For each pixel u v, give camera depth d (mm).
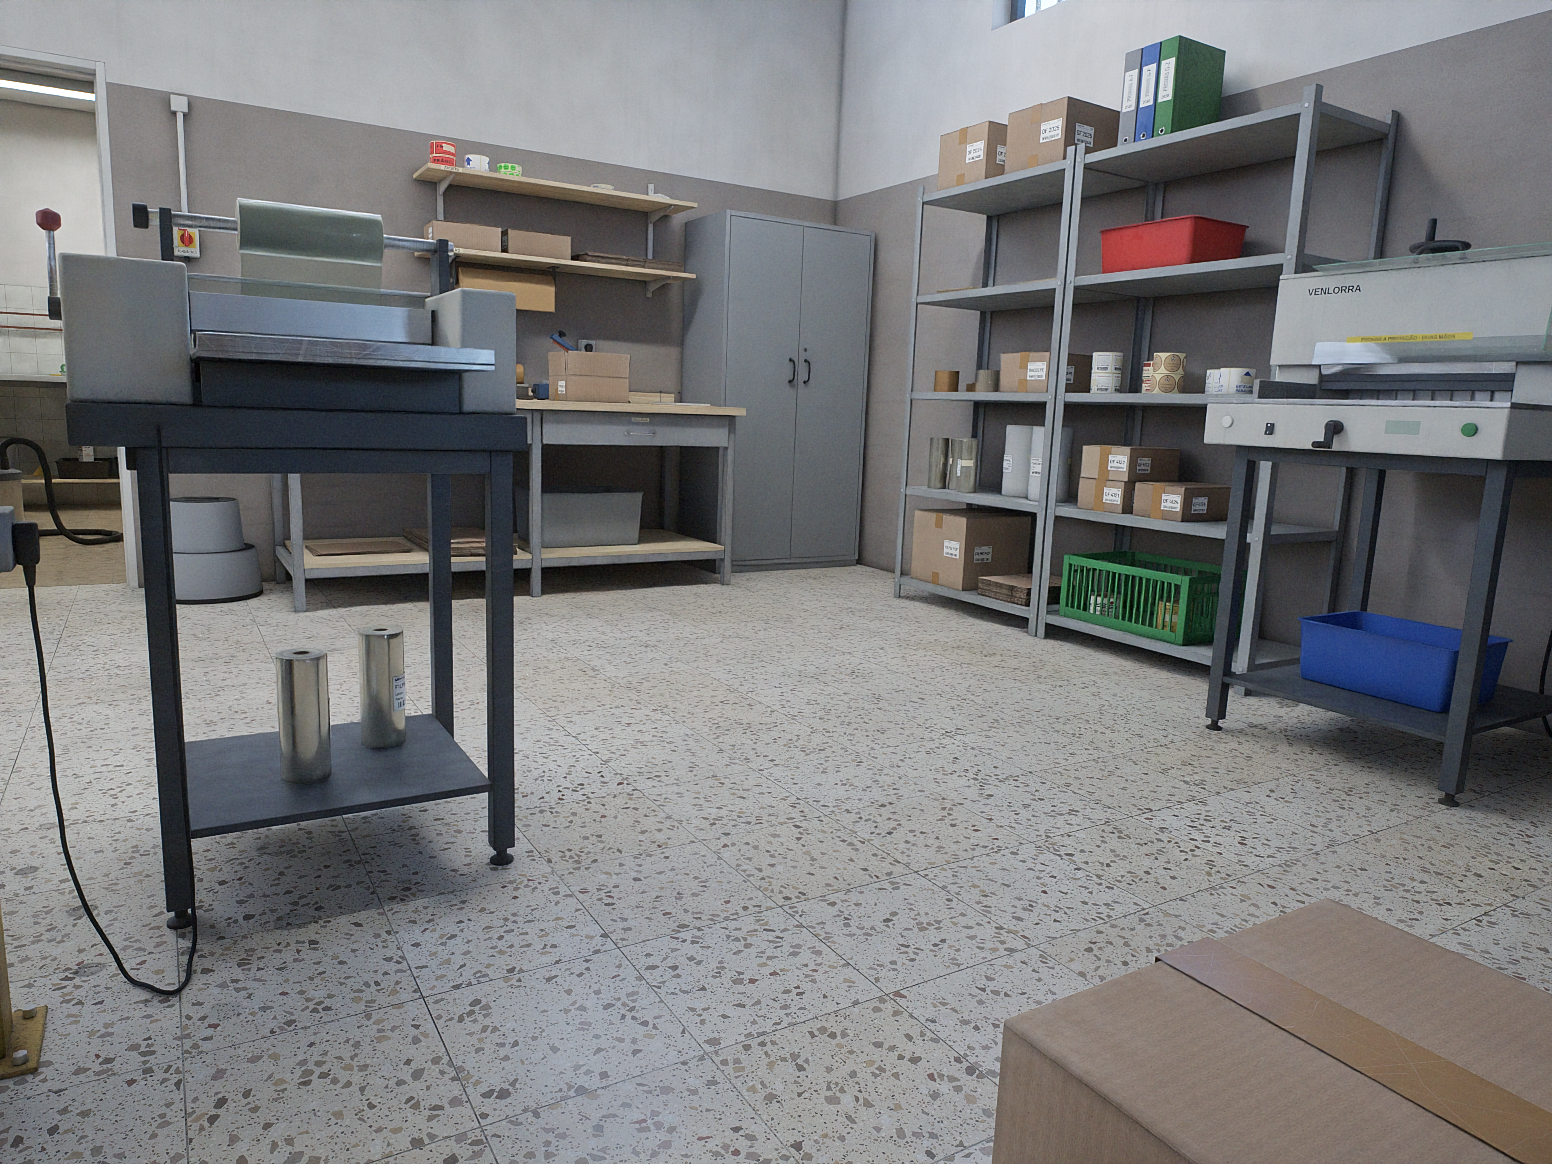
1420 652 2541
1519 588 2951
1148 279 3493
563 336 4932
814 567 5545
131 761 2312
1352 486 3352
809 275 5221
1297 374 2783
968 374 4900
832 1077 1305
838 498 5542
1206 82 3547
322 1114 1202
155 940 1566
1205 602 3496
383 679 1975
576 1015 1417
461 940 1602
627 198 4859
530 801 2171
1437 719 2472
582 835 2010
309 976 1486
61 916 1625
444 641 2187
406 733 2090
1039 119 3877
